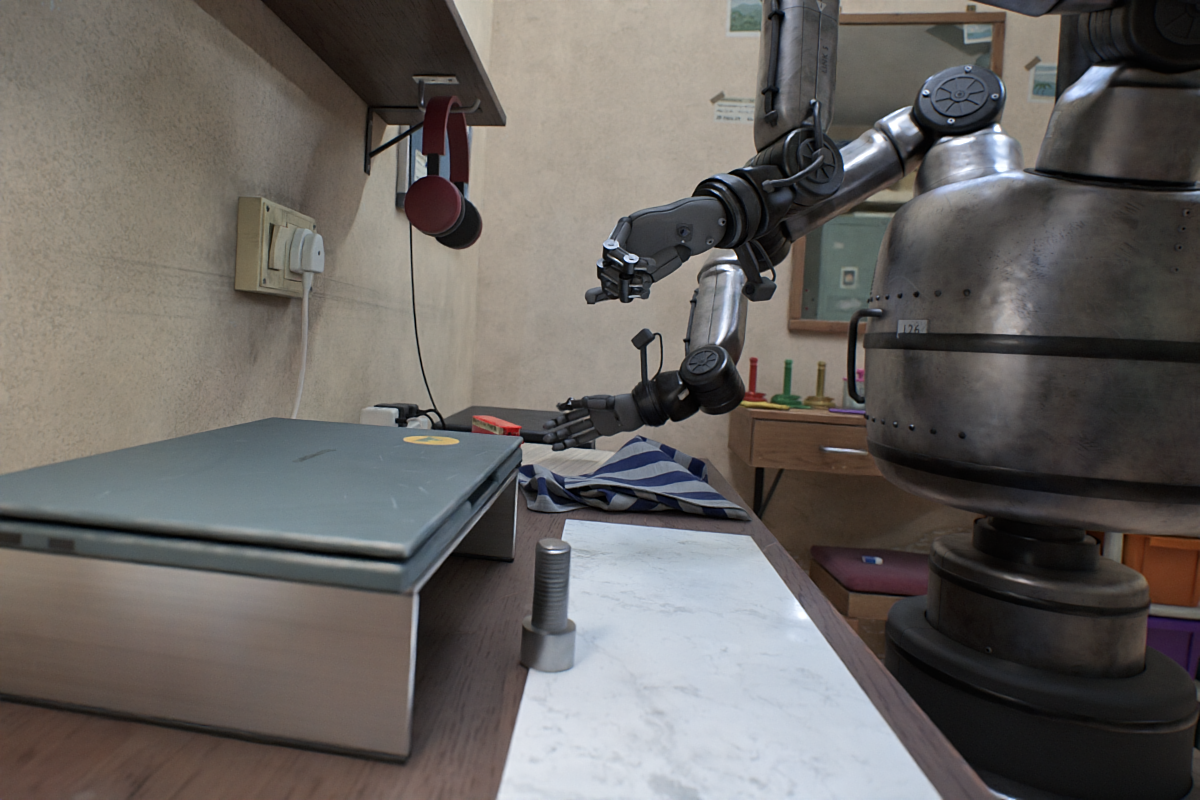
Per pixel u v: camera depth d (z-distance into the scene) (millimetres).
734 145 1994
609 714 341
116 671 318
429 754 303
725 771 300
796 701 364
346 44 874
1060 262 714
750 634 446
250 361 795
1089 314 702
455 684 364
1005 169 935
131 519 291
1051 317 716
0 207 462
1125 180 696
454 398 1874
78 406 540
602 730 327
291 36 849
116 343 578
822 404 1871
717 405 922
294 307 898
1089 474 709
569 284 2065
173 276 648
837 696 371
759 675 391
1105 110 694
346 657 299
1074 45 852
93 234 546
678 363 2023
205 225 693
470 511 387
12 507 300
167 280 639
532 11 2073
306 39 866
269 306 832
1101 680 763
